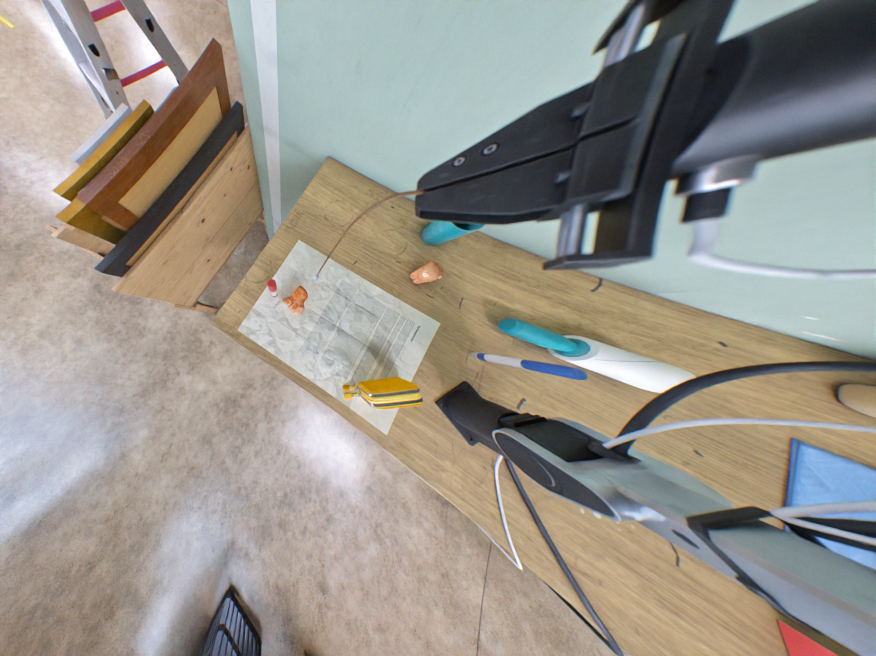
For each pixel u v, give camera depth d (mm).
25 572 1166
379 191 548
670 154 128
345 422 1259
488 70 332
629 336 481
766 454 451
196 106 498
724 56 125
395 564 1155
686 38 134
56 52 1733
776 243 387
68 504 1201
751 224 376
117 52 1752
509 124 159
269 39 445
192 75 467
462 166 169
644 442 448
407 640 1120
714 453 448
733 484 442
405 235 524
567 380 464
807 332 473
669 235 410
